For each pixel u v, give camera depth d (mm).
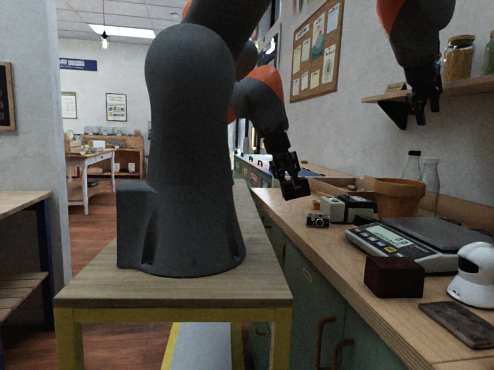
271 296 486
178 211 544
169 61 483
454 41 913
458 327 413
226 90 527
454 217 1002
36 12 1542
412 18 706
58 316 463
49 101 1619
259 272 568
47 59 1585
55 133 1660
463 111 998
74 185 4927
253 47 948
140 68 7114
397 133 1313
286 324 490
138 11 5056
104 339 1685
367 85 1539
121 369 1481
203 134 520
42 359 1524
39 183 1678
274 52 3252
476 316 441
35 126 1628
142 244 560
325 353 684
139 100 7227
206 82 493
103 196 5119
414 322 436
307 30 2320
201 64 486
